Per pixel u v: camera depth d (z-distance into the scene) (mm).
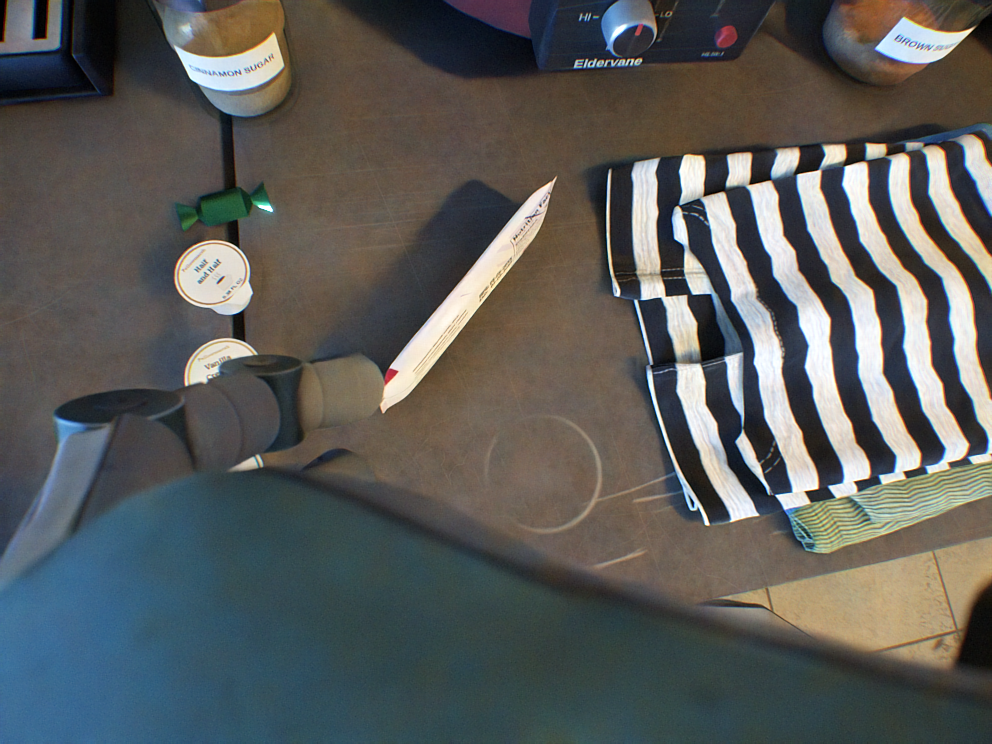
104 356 316
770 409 334
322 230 349
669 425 338
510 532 317
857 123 416
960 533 346
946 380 332
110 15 355
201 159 352
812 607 1235
